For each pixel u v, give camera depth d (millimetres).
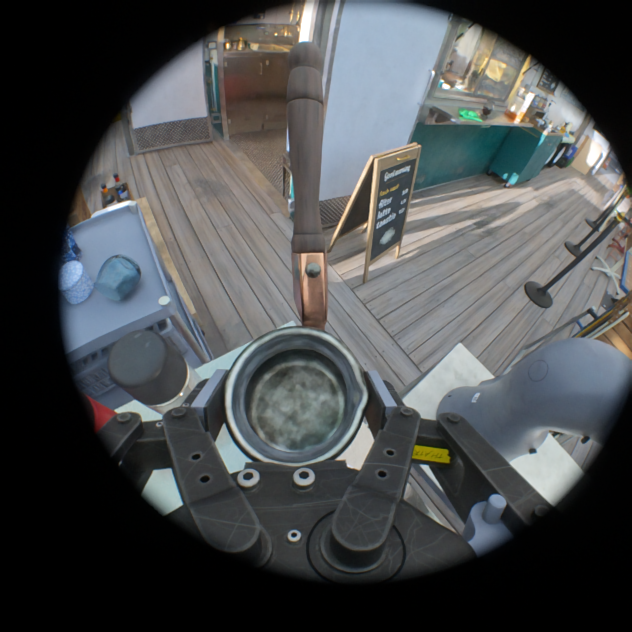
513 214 3057
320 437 207
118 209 689
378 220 1568
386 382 137
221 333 1420
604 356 338
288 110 119
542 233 2949
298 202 129
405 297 1863
